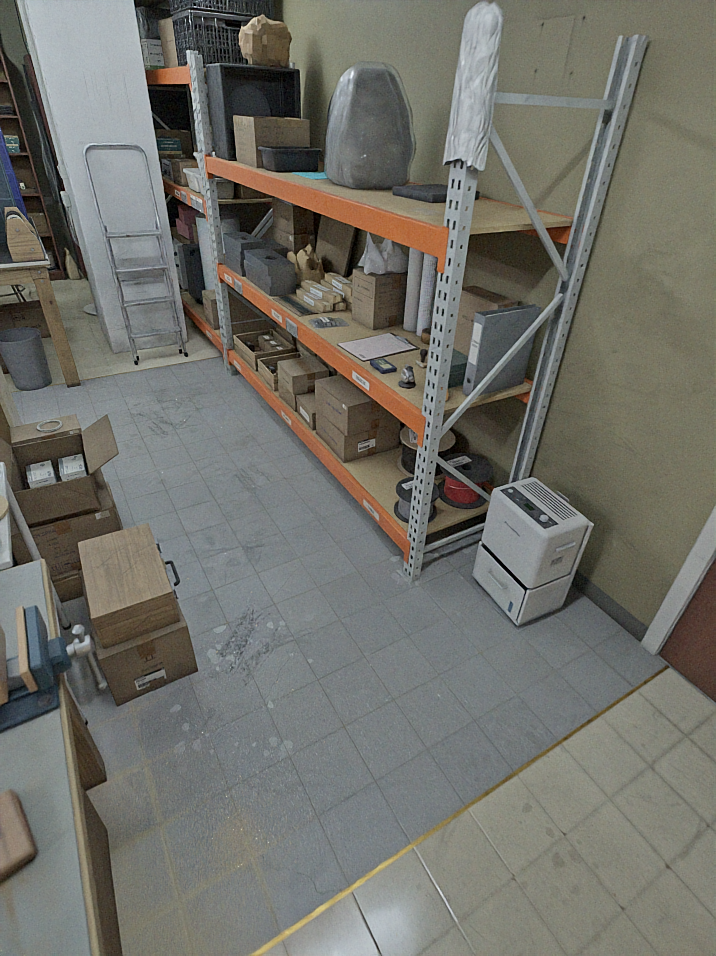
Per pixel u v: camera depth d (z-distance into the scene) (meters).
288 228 3.345
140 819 1.512
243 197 3.512
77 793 0.835
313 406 2.943
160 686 1.844
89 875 0.751
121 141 3.523
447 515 2.383
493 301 2.060
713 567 1.751
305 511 2.679
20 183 5.230
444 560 2.428
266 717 1.777
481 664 1.980
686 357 1.643
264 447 3.158
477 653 2.020
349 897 1.382
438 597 2.243
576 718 1.818
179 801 1.554
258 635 2.047
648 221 1.633
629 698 1.889
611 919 1.366
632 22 1.523
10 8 4.823
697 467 1.706
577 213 1.751
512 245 2.116
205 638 2.026
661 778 1.664
